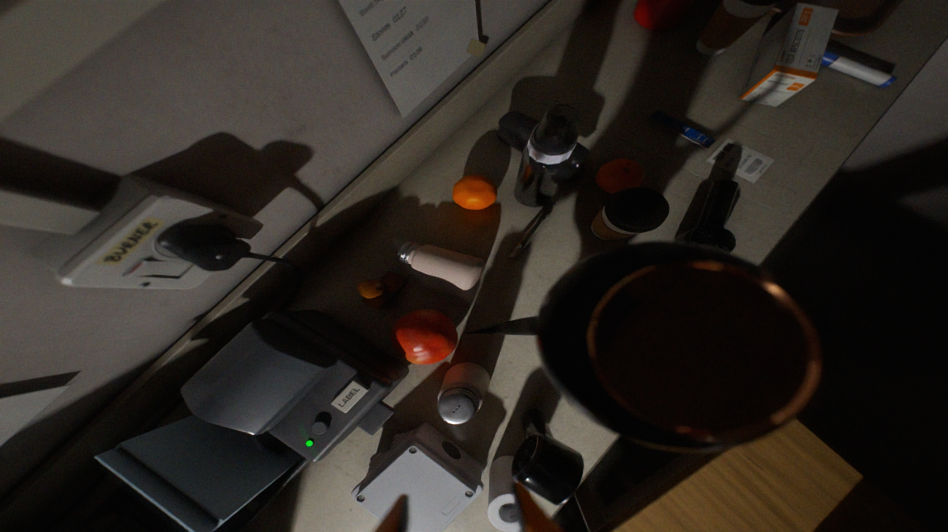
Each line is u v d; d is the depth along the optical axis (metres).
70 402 0.309
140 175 0.214
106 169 0.198
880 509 0.398
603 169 0.412
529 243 0.435
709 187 0.443
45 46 0.136
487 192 0.401
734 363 0.139
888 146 1.014
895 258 1.292
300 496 0.381
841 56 0.459
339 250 0.442
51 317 0.237
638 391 0.138
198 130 0.221
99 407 0.344
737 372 0.138
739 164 0.447
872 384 1.201
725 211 0.396
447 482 0.330
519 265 0.429
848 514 0.398
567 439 0.385
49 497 0.365
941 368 1.205
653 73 0.482
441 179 0.458
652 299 0.146
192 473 0.290
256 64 0.219
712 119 0.464
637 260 0.156
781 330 0.141
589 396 0.145
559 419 0.389
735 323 0.143
